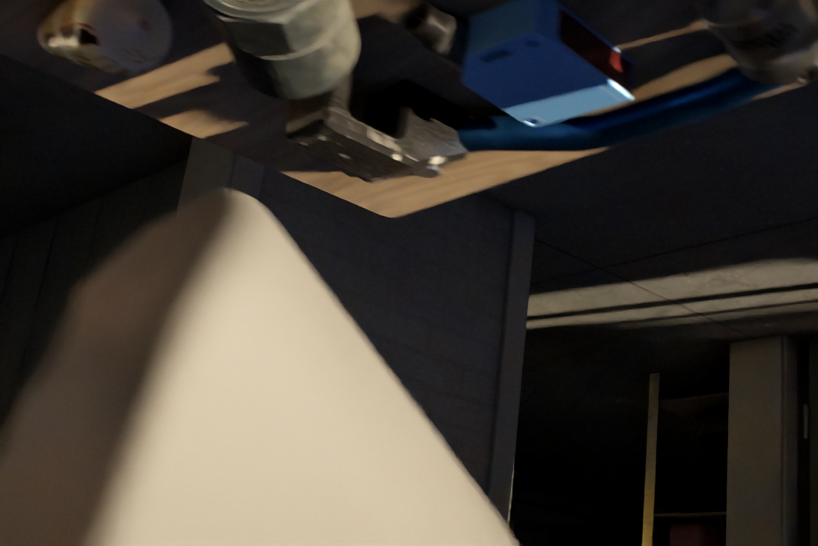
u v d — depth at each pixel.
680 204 2.371
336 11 0.331
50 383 0.102
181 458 0.086
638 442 4.540
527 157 0.473
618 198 2.377
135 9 0.375
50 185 2.659
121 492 0.079
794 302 2.844
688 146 2.124
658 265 2.709
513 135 0.425
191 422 0.090
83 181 2.613
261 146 0.492
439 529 0.126
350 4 0.380
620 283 2.854
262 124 0.472
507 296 2.417
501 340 2.389
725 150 2.123
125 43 0.374
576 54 0.367
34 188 2.688
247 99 0.452
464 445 2.261
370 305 2.176
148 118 2.266
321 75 0.355
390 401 0.135
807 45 0.327
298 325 0.117
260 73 0.351
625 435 4.448
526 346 3.460
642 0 0.359
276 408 0.103
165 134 2.327
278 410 0.103
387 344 2.184
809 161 2.127
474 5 0.372
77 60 0.388
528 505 4.979
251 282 0.111
